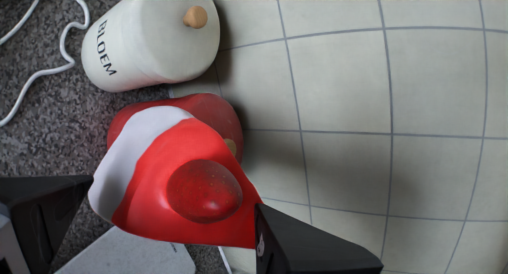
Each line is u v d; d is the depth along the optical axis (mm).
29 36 194
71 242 246
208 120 249
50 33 217
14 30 171
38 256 55
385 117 231
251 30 273
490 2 128
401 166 238
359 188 275
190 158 104
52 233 66
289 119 291
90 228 273
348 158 269
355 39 219
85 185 95
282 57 266
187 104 234
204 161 92
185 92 365
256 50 279
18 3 169
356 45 220
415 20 180
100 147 291
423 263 257
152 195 97
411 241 258
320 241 71
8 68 177
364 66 224
